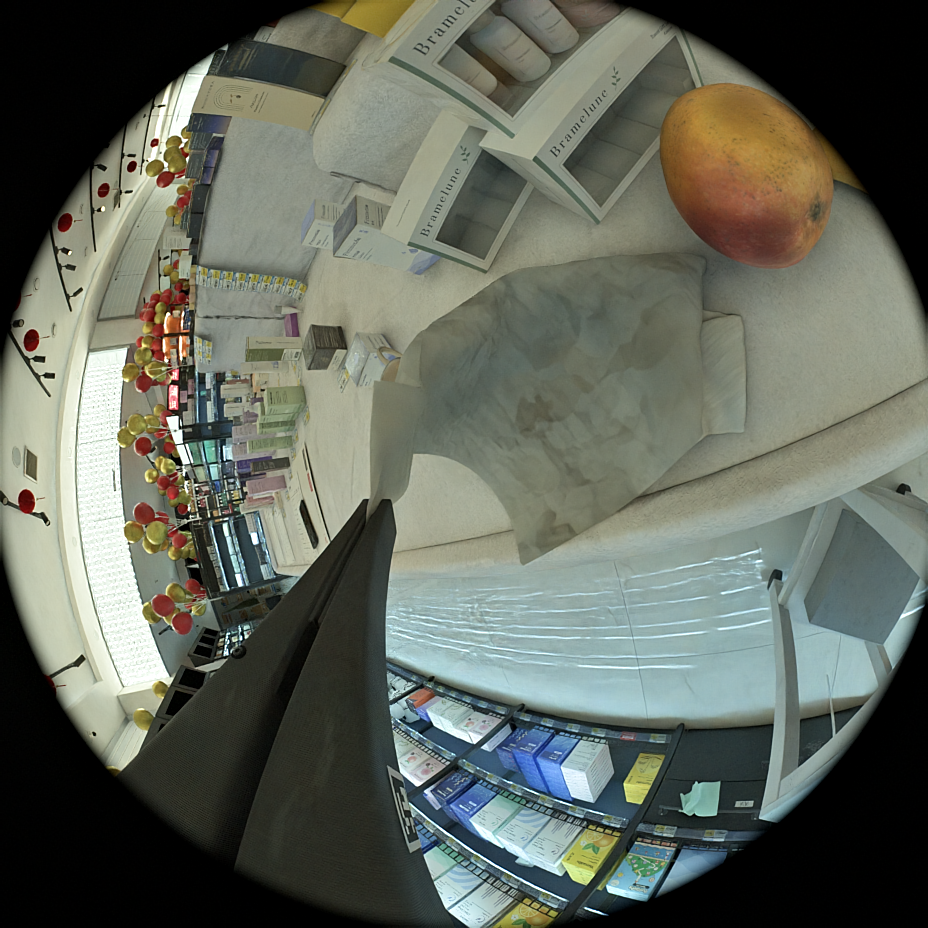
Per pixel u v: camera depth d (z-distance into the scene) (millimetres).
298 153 391
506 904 242
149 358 2187
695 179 97
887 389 80
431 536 459
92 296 2135
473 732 1284
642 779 649
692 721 758
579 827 510
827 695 367
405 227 244
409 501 487
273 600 7345
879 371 83
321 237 366
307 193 507
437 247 264
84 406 2333
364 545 80
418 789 865
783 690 256
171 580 4348
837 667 371
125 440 1902
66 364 1863
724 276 163
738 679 654
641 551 269
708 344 179
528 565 337
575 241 244
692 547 812
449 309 372
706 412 185
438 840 577
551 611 1230
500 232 287
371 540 82
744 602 677
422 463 450
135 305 3129
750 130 51
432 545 460
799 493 133
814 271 106
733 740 546
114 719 1076
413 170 226
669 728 826
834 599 302
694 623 801
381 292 476
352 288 550
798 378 138
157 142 1921
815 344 122
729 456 187
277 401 741
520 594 1342
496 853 615
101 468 2466
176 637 3316
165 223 3538
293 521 1117
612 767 888
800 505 154
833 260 90
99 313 2521
